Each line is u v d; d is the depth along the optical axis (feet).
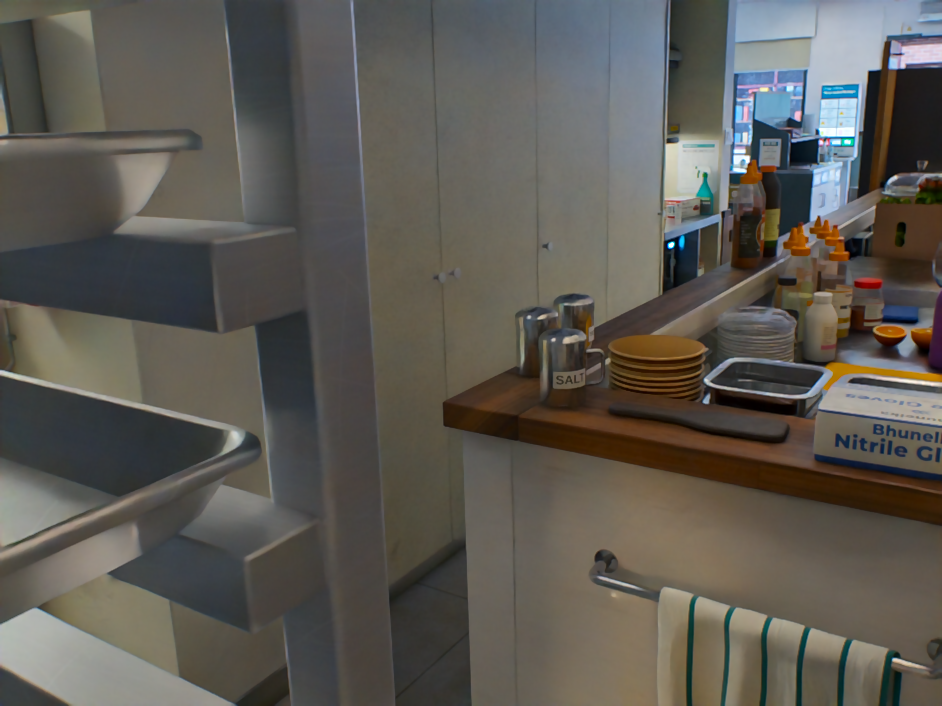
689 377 4.333
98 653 1.068
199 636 6.662
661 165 13.424
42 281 0.802
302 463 0.801
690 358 4.320
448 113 8.578
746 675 3.464
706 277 7.175
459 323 9.188
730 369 4.458
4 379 1.004
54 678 1.022
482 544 4.391
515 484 4.190
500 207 9.604
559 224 10.823
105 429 0.895
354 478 0.820
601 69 11.295
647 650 3.997
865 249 10.641
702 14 15.435
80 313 6.152
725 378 4.402
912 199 10.589
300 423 0.790
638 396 4.220
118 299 0.744
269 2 0.695
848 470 3.288
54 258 0.782
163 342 6.065
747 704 3.498
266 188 0.745
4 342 6.817
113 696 0.986
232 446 0.767
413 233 8.330
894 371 6.041
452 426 4.234
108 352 6.075
